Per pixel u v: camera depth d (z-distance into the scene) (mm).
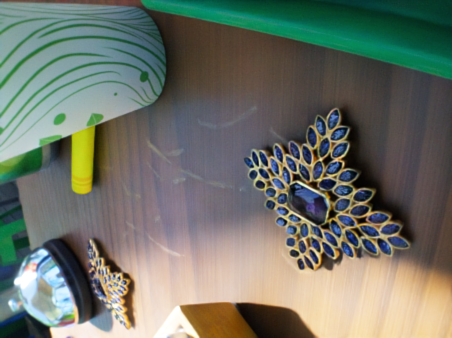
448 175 136
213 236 233
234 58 187
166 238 267
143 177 266
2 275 4050
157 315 305
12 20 165
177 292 276
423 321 156
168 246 268
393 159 148
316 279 189
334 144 159
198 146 220
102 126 285
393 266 160
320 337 197
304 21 98
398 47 82
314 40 94
